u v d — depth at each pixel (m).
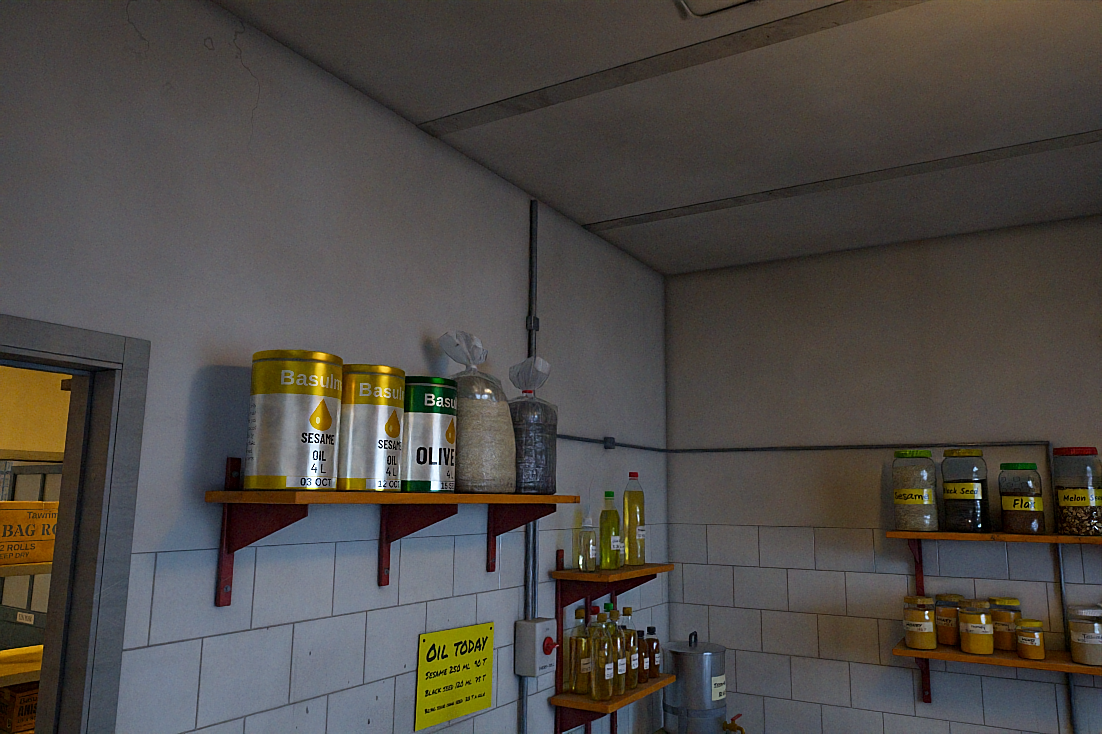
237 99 1.535
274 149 1.603
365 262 1.803
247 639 1.464
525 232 2.403
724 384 3.123
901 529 2.552
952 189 2.370
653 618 2.982
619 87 1.800
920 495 2.526
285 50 1.647
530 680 2.249
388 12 1.529
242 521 1.420
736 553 3.005
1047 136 2.021
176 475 1.367
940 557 2.659
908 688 2.652
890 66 1.703
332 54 1.677
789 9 1.508
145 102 1.369
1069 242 2.601
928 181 2.312
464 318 2.108
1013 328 2.647
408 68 1.729
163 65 1.404
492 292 2.229
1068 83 1.765
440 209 2.054
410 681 1.828
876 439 2.813
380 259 1.846
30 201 1.197
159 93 1.393
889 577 2.729
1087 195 2.406
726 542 3.030
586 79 1.760
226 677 1.421
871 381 2.849
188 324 1.408
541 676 2.299
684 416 3.188
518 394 2.304
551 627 2.226
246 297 1.518
